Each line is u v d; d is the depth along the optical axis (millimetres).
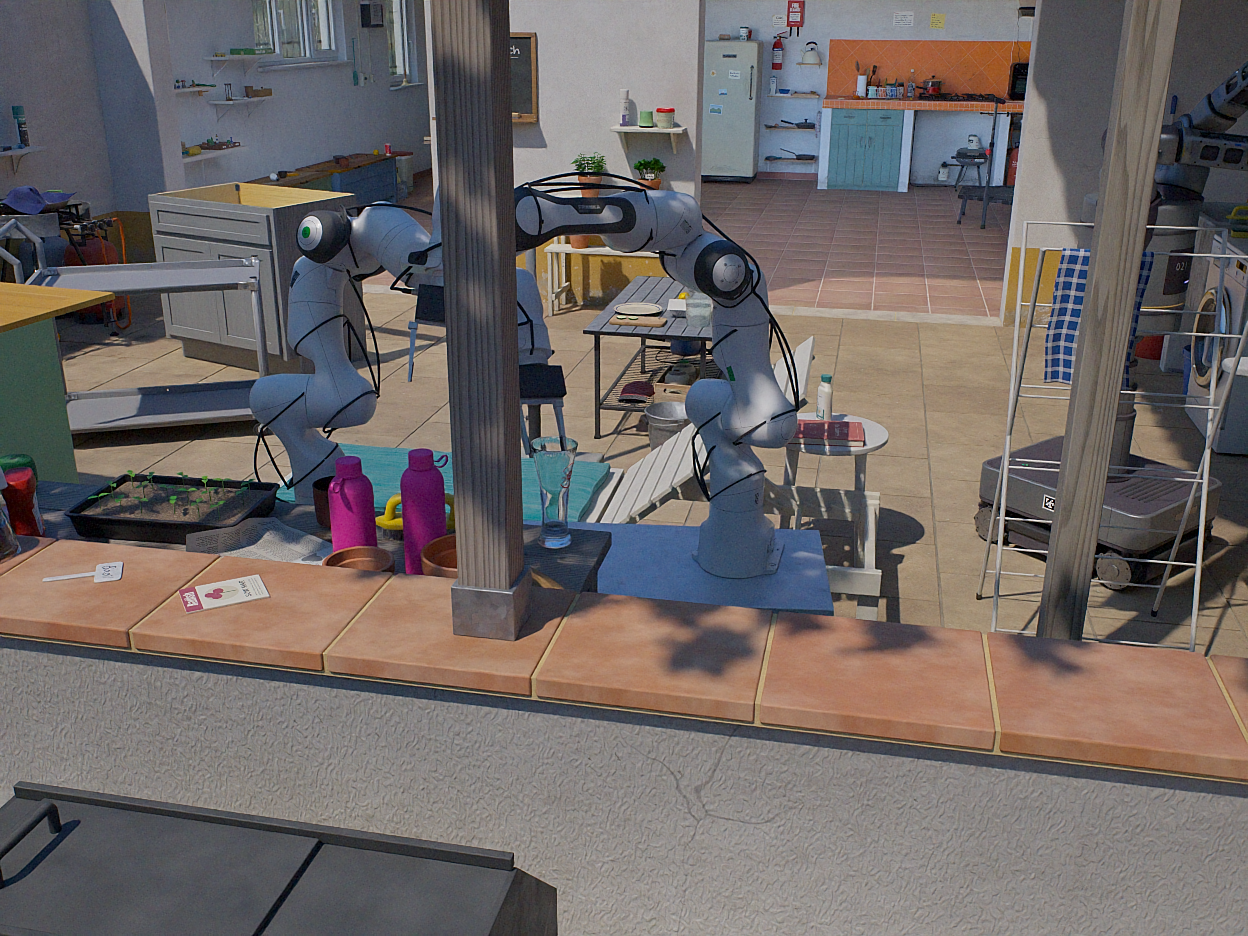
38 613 1602
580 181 7283
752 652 1514
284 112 10385
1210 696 1421
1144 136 2685
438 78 1314
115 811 1303
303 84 10684
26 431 3553
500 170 1351
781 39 13184
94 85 7865
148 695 1617
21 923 1142
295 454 2442
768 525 2491
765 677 1461
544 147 7442
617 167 7391
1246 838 1357
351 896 1193
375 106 12230
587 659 1496
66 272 5320
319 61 11133
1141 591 3907
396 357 6516
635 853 1540
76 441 5218
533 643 1533
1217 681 1461
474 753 1538
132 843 1253
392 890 1201
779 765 1451
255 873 1211
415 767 1566
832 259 9200
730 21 13229
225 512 2184
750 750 1452
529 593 1589
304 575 1716
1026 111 6874
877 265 8989
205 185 9256
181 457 5038
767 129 13302
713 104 12951
